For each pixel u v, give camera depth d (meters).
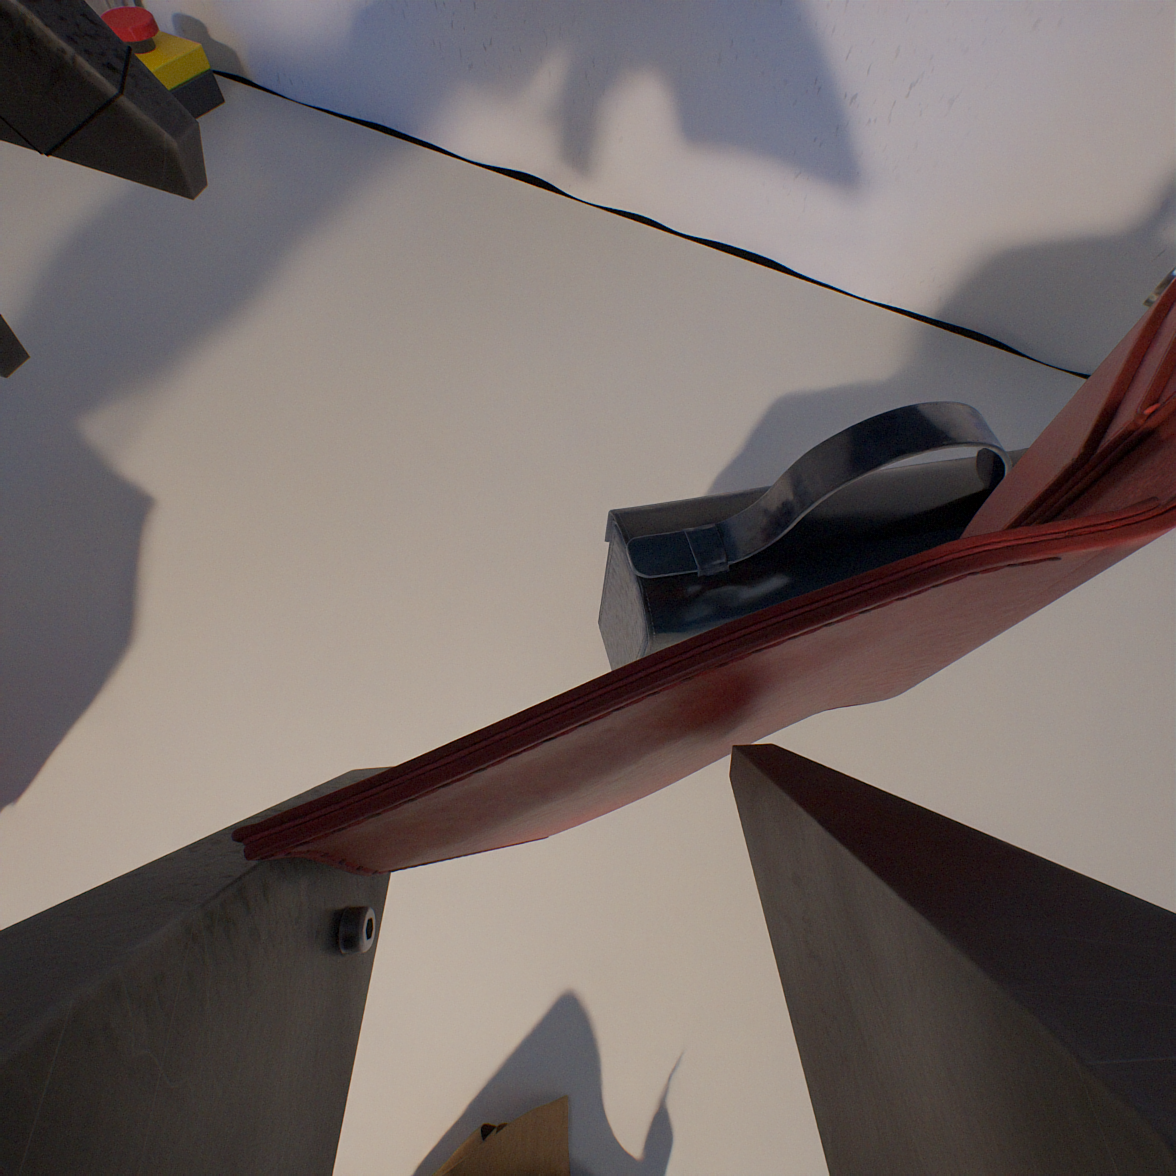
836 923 0.074
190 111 0.671
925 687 0.437
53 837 0.375
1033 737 0.425
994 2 0.407
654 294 0.593
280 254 0.596
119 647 0.426
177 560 0.455
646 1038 0.344
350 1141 0.320
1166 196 0.447
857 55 0.463
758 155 0.550
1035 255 0.518
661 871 0.380
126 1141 0.052
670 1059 0.340
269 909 0.076
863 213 0.544
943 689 0.437
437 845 0.090
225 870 0.073
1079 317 0.533
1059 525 0.070
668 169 0.590
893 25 0.439
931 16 0.426
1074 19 0.400
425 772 0.071
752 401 0.542
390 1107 0.327
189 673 0.420
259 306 0.566
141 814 0.382
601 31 0.518
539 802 0.090
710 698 0.085
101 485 0.480
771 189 0.568
